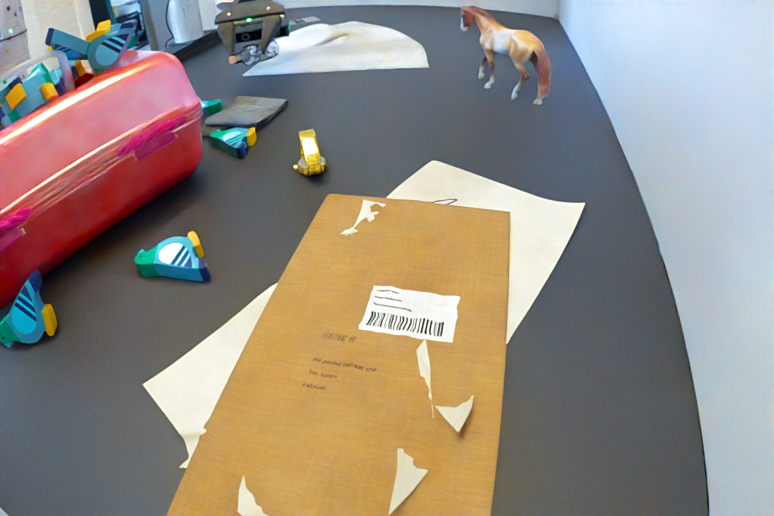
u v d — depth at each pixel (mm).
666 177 419
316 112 696
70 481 235
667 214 410
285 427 285
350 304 373
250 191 520
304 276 400
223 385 314
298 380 316
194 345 343
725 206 283
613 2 640
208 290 393
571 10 1109
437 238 437
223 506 237
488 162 558
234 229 463
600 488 242
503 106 703
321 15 1409
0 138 303
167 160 479
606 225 455
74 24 1152
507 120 659
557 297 378
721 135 291
